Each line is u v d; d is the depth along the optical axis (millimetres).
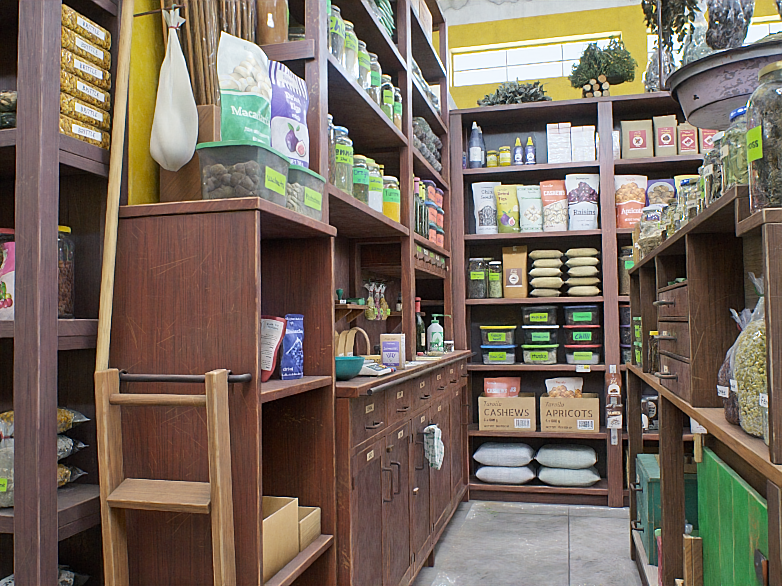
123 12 1577
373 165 2685
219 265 1474
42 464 1333
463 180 4447
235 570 1438
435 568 3031
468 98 7762
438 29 4287
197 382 1422
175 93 1592
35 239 1343
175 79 1593
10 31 1717
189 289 1489
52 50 1386
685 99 1345
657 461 2885
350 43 2377
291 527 1693
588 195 4100
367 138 2981
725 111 1324
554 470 4074
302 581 1910
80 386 1625
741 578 1094
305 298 1940
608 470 3968
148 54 1715
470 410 4443
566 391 4105
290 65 2059
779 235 919
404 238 3106
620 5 7390
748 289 1456
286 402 1942
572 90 7483
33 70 1361
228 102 1552
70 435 1627
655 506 2616
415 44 3716
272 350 1734
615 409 3941
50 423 1358
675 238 1667
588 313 4060
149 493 1391
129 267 1528
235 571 1392
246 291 1456
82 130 1487
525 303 4220
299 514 1901
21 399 1337
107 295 1485
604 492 3974
